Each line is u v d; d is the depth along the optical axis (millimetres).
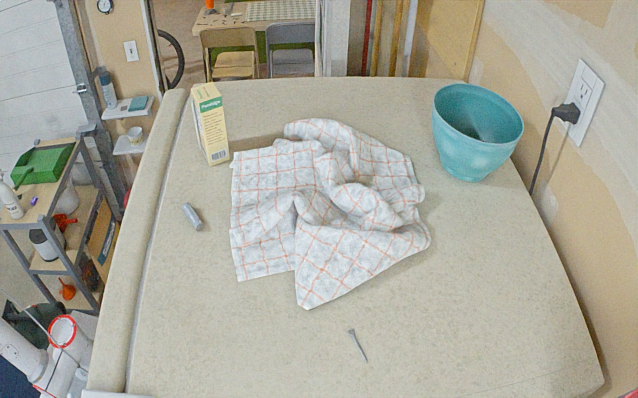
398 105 799
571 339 456
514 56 712
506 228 589
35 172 1714
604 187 480
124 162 2416
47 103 1983
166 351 454
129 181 2528
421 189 601
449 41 998
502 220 600
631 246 419
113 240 2168
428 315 494
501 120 659
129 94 2089
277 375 442
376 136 730
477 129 699
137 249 561
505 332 472
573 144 553
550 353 446
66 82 1915
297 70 3242
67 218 2092
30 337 1518
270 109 781
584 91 501
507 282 523
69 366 1024
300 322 488
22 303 2205
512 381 426
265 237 566
